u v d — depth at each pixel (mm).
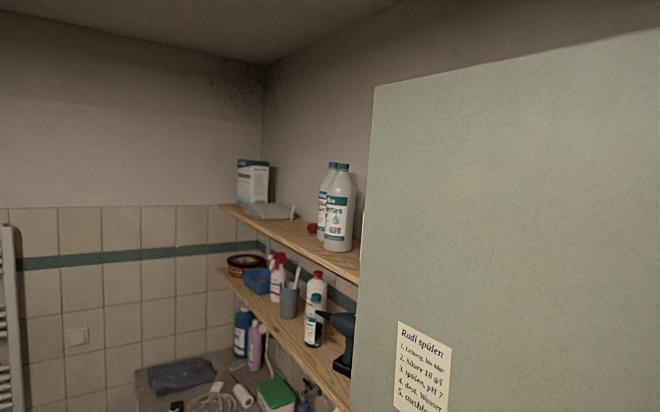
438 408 511
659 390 307
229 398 1536
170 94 1600
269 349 1827
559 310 373
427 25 910
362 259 655
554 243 375
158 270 1683
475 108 451
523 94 399
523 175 401
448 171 488
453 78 478
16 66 1308
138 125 1551
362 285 657
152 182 1616
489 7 765
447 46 859
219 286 1861
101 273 1556
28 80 1332
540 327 389
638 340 318
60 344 1514
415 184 540
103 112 1474
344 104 1228
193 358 1783
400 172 566
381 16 1057
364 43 1128
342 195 951
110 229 1548
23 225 1385
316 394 1425
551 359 380
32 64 1331
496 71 426
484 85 439
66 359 1535
